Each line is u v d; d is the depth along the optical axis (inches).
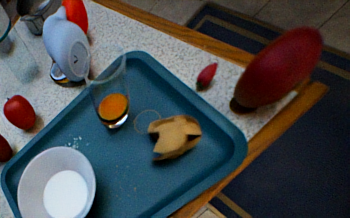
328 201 27.80
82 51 9.38
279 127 7.30
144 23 10.24
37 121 12.00
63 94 11.55
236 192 32.16
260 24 34.65
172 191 8.23
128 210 8.85
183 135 6.99
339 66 29.69
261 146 7.42
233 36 36.16
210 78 7.88
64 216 9.05
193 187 7.38
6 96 13.46
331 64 30.09
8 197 10.85
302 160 29.60
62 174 9.46
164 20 9.78
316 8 31.96
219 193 33.05
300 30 5.25
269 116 7.49
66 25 8.40
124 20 10.73
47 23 9.41
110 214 9.14
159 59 9.58
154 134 8.43
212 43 8.71
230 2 37.34
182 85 8.14
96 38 11.27
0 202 12.11
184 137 7.13
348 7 30.39
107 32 11.04
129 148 9.30
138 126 9.30
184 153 8.32
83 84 11.11
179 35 9.36
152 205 8.45
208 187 7.19
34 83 12.62
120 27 10.76
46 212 9.38
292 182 29.64
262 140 7.44
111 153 9.62
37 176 9.19
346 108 28.63
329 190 27.94
